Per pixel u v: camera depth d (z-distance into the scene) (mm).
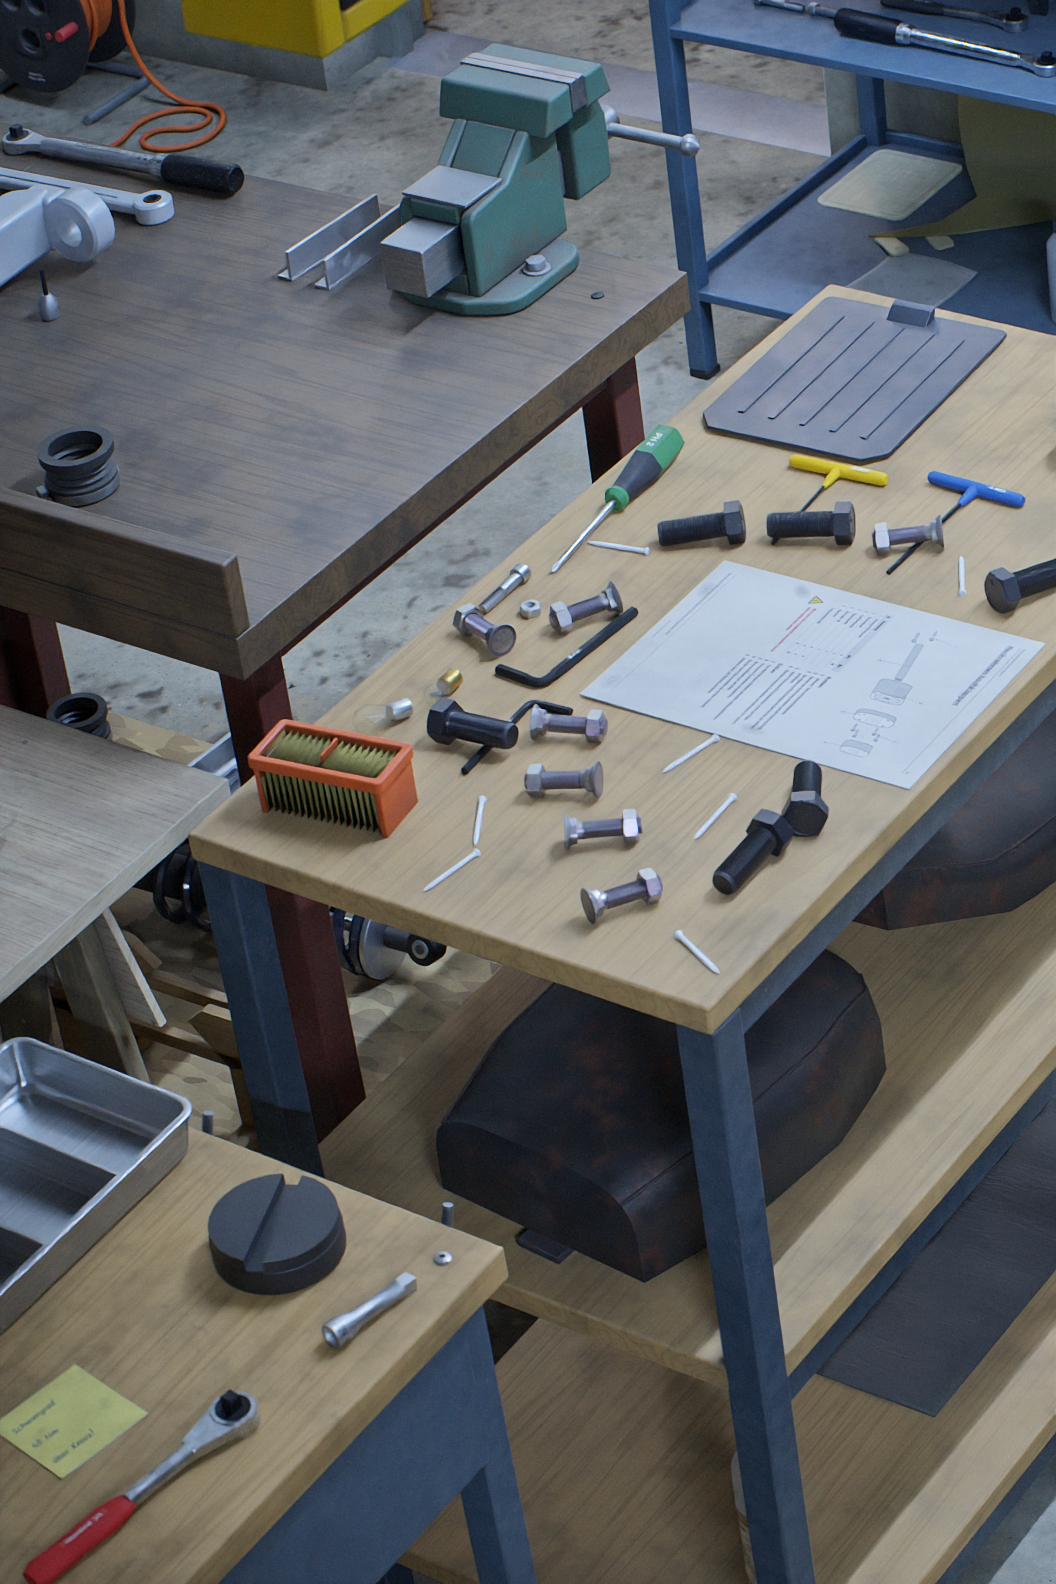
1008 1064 3462
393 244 3668
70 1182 2861
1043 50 4949
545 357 3662
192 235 3895
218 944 3227
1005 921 3614
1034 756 3680
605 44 6188
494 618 3371
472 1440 2838
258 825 3164
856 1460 3648
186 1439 2650
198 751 4423
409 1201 3366
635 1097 3272
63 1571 2569
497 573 3424
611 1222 3229
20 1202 2857
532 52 3774
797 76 6057
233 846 3145
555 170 3766
